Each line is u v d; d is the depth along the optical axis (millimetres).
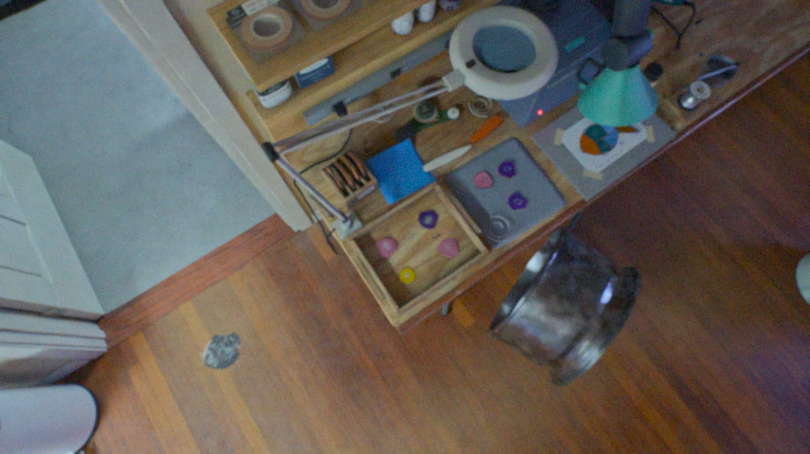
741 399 1777
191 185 2033
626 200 2038
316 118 1132
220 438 1709
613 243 1973
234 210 1998
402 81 1236
